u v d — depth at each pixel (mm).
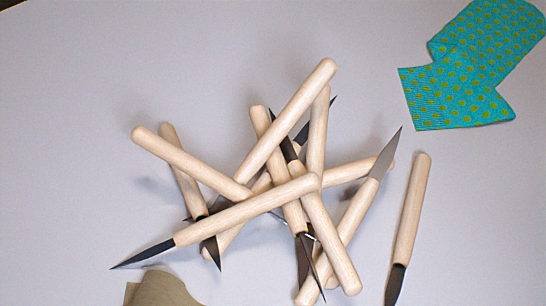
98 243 803
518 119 914
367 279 784
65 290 770
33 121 898
